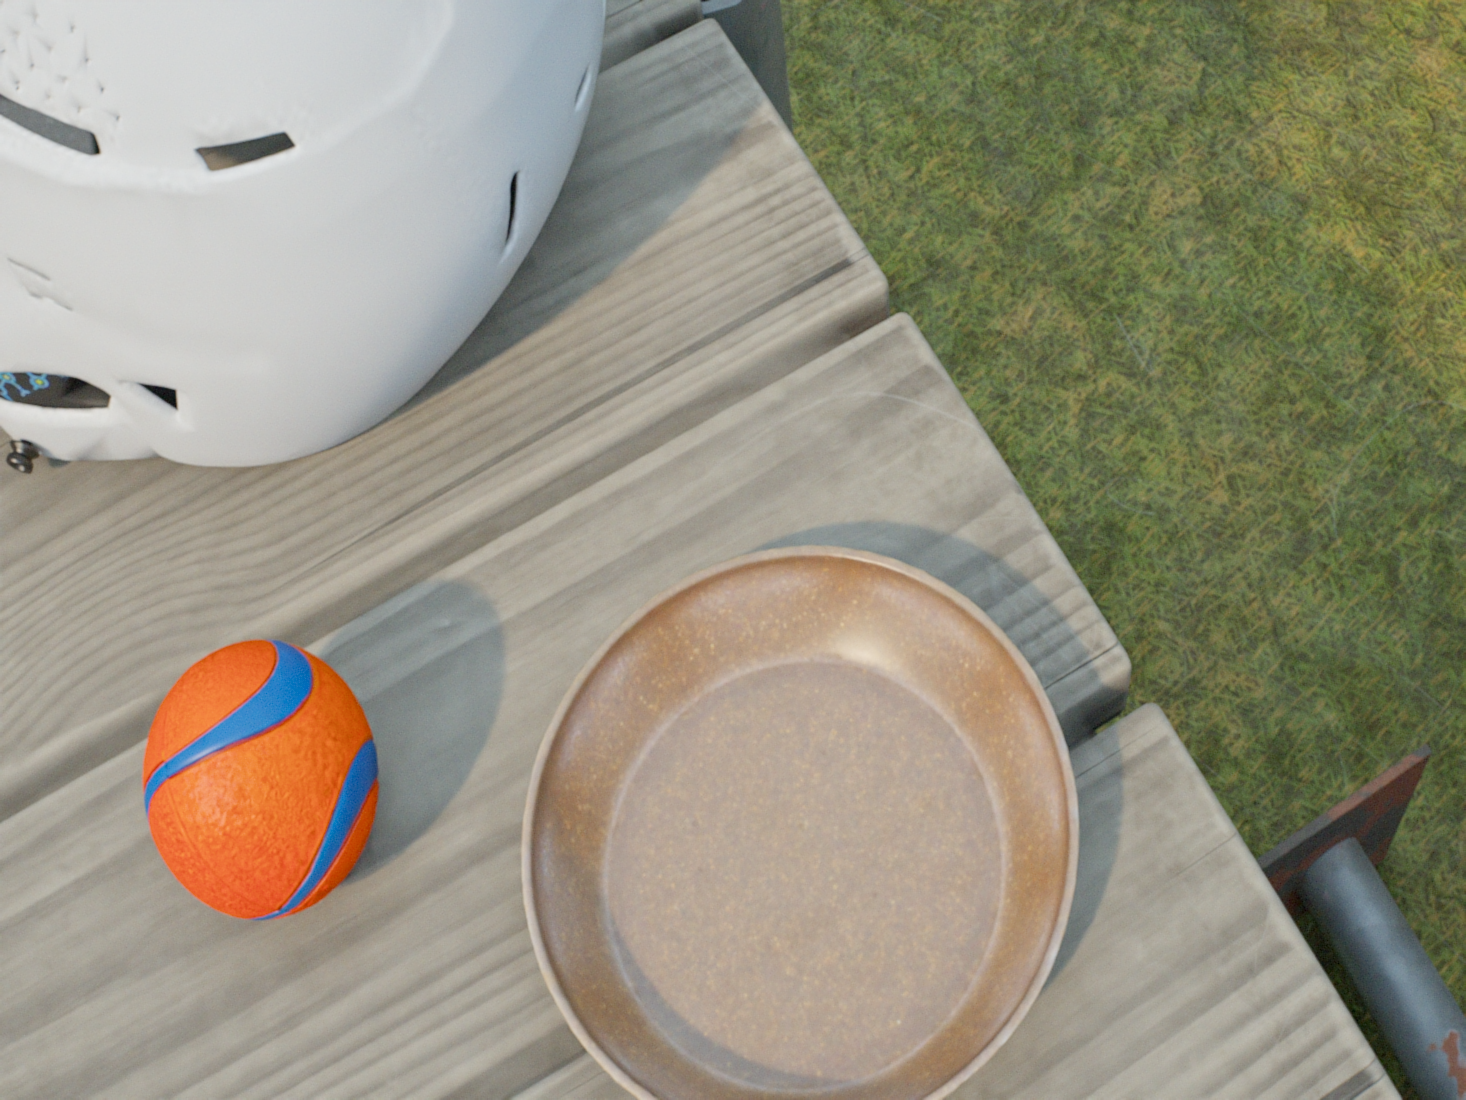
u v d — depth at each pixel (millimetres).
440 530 547
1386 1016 914
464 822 497
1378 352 1208
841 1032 449
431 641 527
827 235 587
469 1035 465
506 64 484
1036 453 1198
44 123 447
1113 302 1254
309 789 445
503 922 480
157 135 444
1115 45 1379
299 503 557
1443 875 1018
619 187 608
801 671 502
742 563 496
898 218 1314
